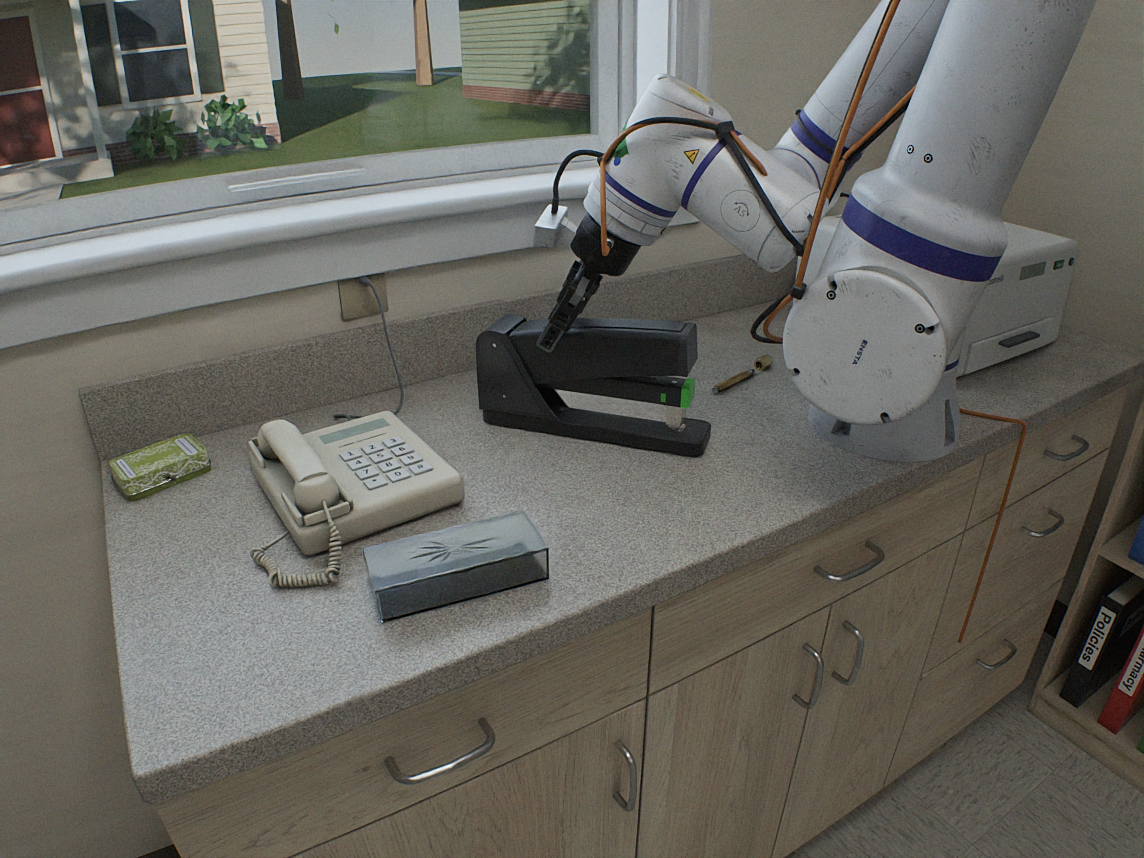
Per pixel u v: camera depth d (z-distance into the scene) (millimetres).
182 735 574
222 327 1022
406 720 685
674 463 940
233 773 579
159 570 762
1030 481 1189
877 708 1224
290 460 788
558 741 812
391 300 1134
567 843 908
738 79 1286
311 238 1021
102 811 1215
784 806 1198
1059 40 558
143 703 602
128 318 939
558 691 777
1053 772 1517
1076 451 1166
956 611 1235
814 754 1167
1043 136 1613
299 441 820
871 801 1498
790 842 1280
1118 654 1572
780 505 853
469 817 789
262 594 730
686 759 966
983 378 1152
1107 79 1447
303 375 1069
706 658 891
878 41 587
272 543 786
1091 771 1507
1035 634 1534
